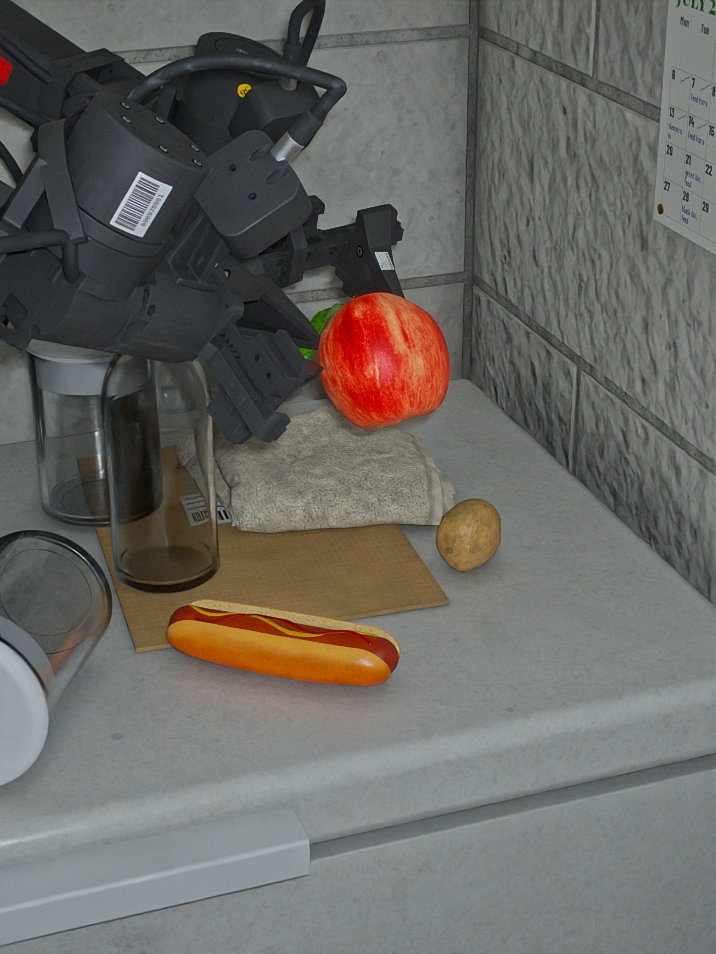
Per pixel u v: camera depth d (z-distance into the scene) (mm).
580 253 1346
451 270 1563
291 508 1198
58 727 1004
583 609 1123
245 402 855
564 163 1349
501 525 1232
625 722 1025
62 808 933
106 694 1036
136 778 958
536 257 1427
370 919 1027
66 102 1101
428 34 1465
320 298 1534
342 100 1461
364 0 1430
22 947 949
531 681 1045
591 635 1093
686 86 1148
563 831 1050
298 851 937
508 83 1427
